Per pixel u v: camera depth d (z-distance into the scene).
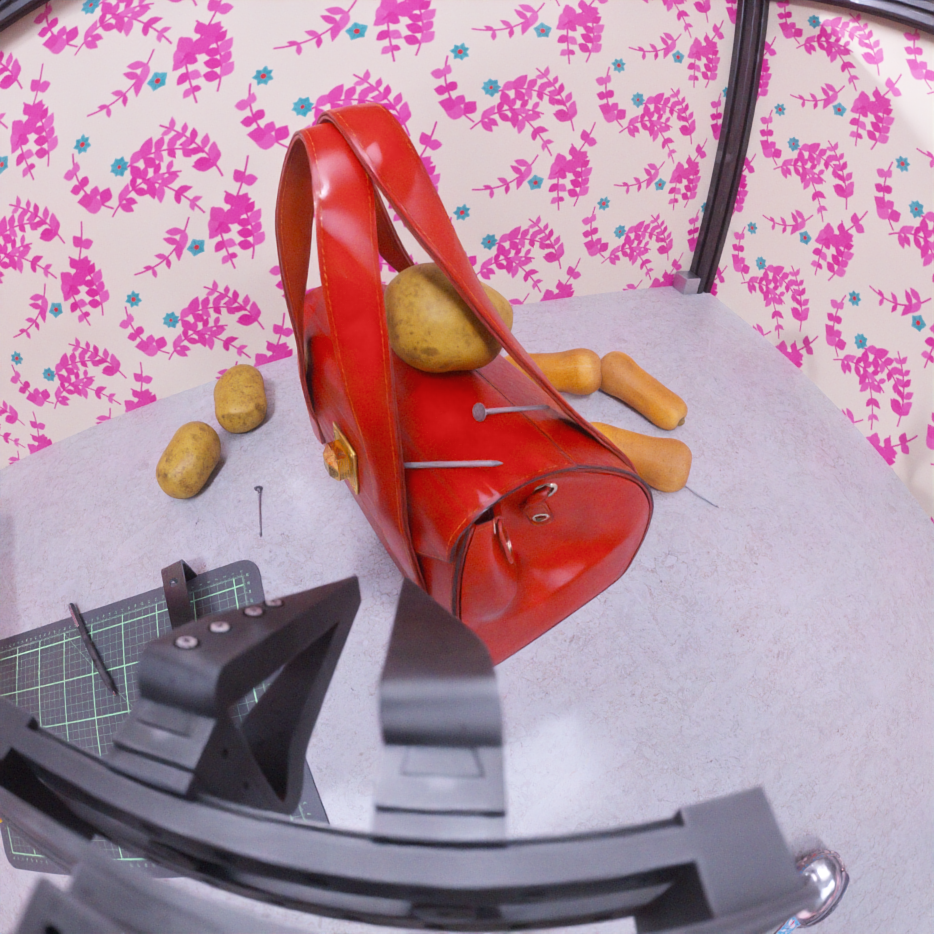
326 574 0.423
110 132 0.299
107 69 0.236
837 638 0.360
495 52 0.408
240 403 0.509
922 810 0.207
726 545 0.442
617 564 0.391
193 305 0.524
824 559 0.423
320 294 0.367
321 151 0.167
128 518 0.456
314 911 0.052
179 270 0.478
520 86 0.455
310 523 0.461
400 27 0.350
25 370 0.438
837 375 0.581
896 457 0.500
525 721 0.337
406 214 0.184
